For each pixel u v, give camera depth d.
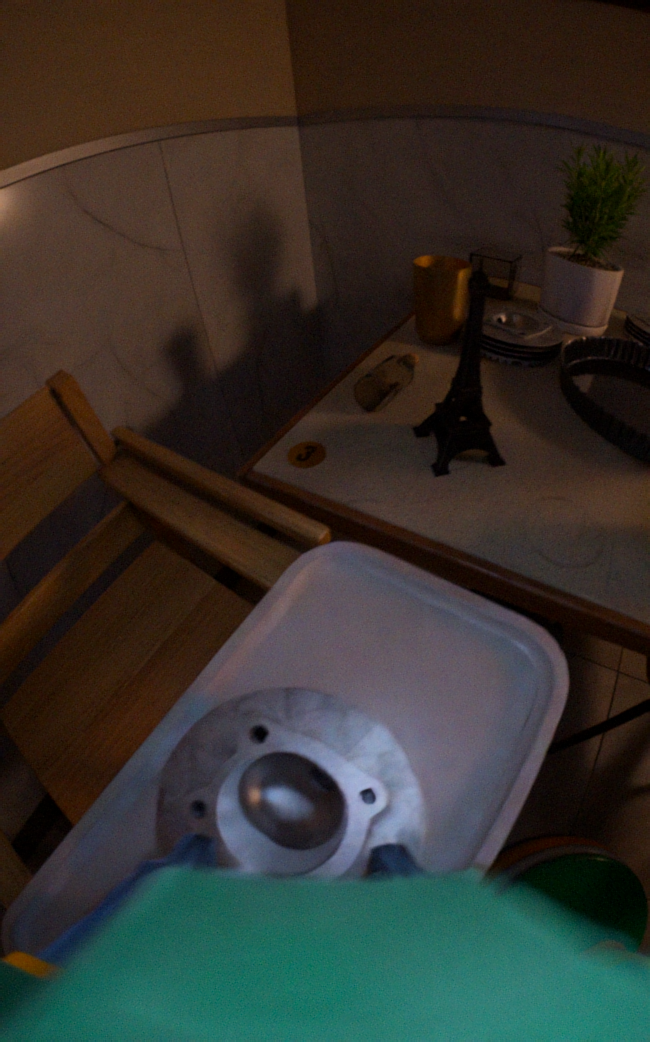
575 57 0.325
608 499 0.324
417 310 0.493
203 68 0.407
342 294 0.971
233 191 0.628
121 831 0.179
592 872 0.471
